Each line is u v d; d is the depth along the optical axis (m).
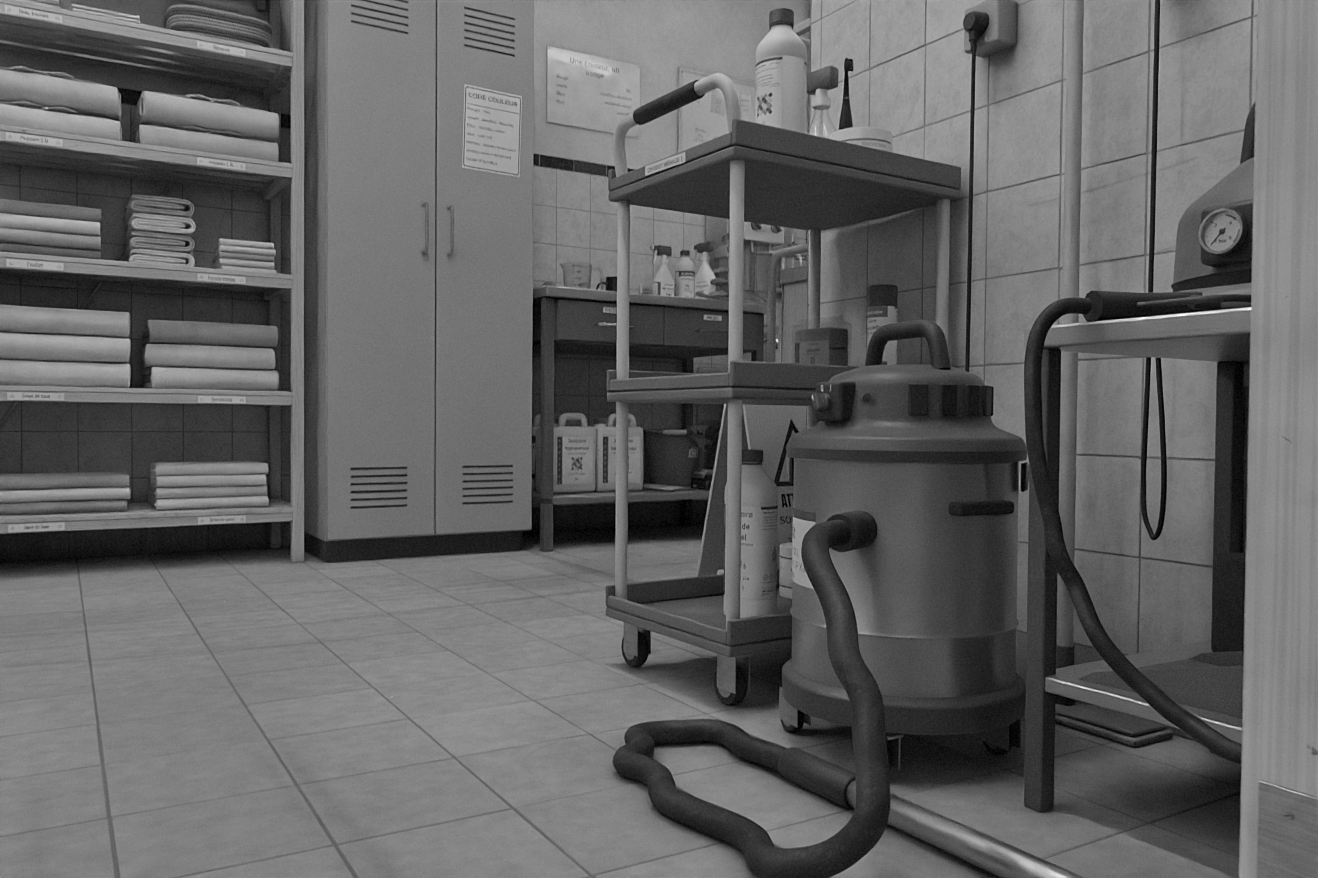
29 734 1.411
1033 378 1.070
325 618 2.246
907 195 1.734
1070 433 1.516
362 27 3.082
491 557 3.264
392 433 3.159
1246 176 1.148
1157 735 1.413
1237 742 0.897
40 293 3.102
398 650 1.941
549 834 1.084
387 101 3.127
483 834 1.084
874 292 1.754
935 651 1.233
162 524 2.920
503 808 1.156
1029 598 1.165
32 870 0.988
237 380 3.092
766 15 4.518
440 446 3.241
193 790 1.203
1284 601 0.602
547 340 3.396
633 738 1.332
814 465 1.308
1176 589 1.447
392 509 3.164
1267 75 0.609
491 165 3.308
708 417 4.389
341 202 3.061
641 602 1.853
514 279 3.360
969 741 1.414
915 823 1.060
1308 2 0.589
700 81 1.552
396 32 3.136
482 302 3.303
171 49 3.019
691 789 1.221
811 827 1.108
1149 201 1.481
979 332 1.754
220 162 2.977
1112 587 1.535
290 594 2.548
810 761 1.212
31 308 2.791
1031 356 1.074
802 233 4.653
